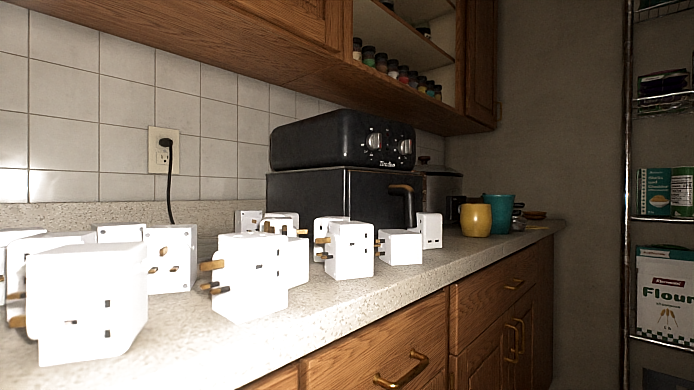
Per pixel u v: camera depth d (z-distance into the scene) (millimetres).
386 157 710
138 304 252
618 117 1379
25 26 594
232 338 259
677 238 1256
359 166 668
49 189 621
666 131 1278
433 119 1468
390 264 526
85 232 335
